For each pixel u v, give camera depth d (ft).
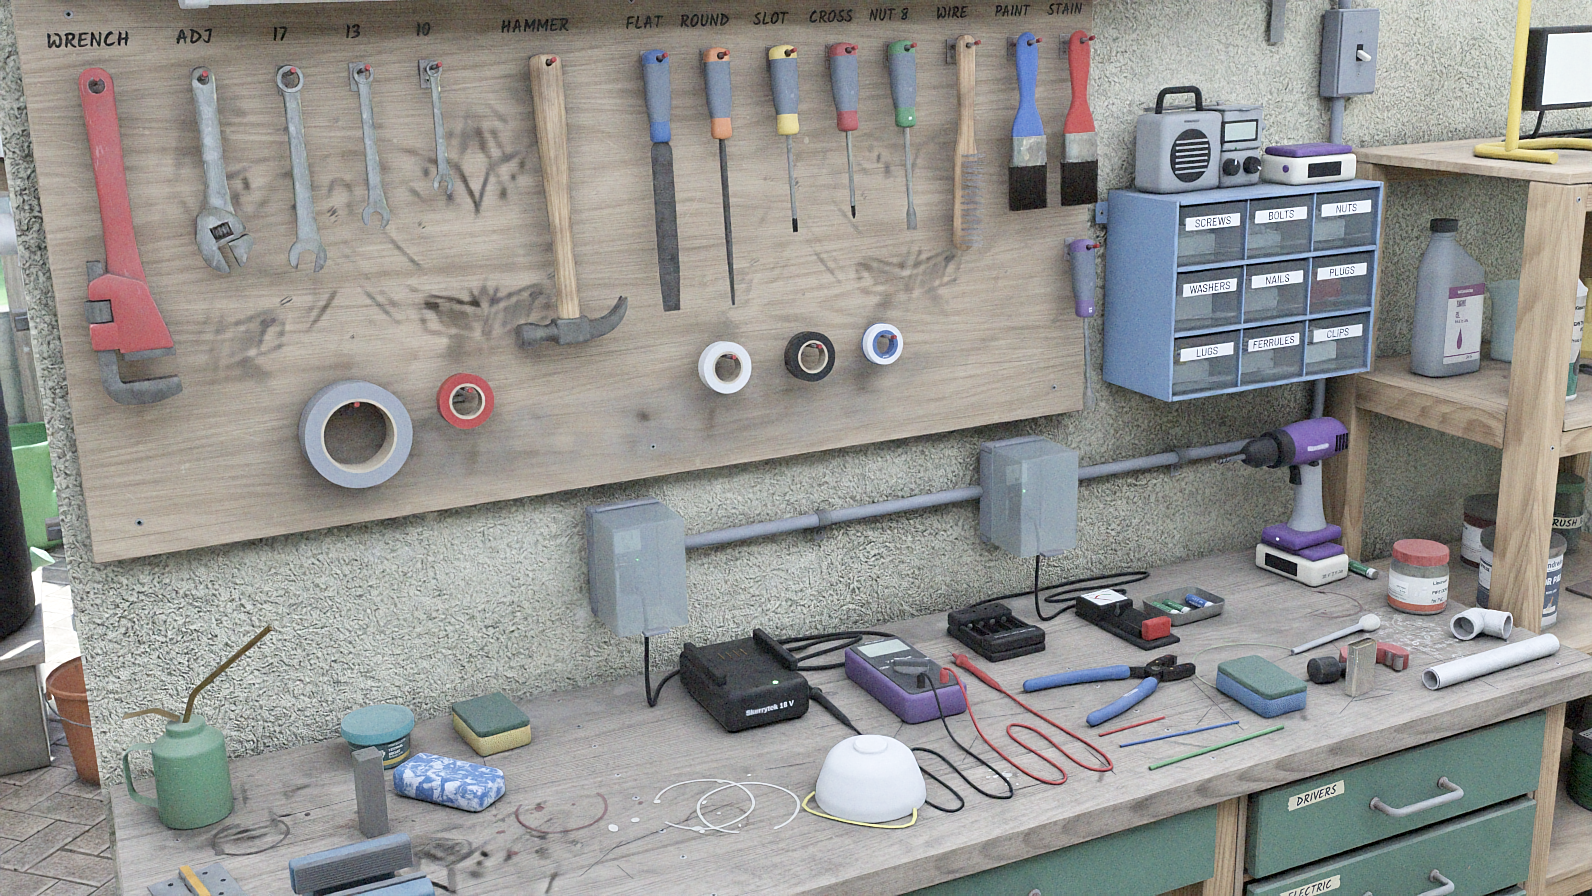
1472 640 6.866
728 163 6.271
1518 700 6.411
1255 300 7.273
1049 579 7.617
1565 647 6.771
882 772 5.492
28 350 18.112
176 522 5.678
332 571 6.100
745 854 5.301
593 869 5.232
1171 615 7.064
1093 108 7.116
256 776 5.925
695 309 6.354
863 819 5.476
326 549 6.072
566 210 5.876
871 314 6.706
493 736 6.027
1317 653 6.775
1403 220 8.061
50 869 11.006
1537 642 6.633
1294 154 7.173
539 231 6.005
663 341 6.326
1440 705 6.260
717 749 6.045
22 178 5.338
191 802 5.523
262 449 5.749
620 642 6.697
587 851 5.346
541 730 6.241
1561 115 8.370
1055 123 6.881
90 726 11.876
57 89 5.200
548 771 5.905
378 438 5.922
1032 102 6.644
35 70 5.160
